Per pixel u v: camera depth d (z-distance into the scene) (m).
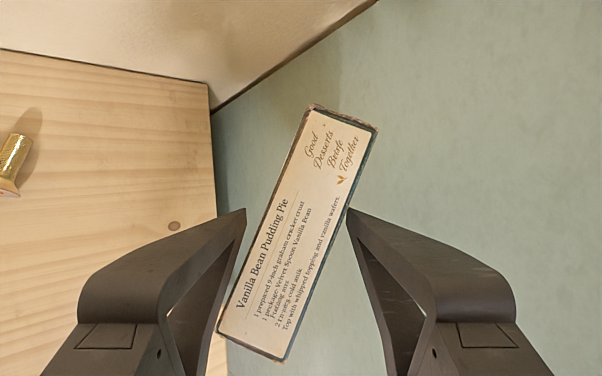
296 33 0.261
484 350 0.062
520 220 0.147
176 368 0.079
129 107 0.298
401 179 0.200
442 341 0.065
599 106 0.124
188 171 0.329
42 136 0.254
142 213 0.297
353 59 0.229
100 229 0.274
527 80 0.143
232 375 0.438
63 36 0.237
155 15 0.220
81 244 0.264
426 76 0.183
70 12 0.209
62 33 0.232
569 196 0.133
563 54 0.132
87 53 0.265
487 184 0.158
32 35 0.232
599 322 0.126
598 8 0.123
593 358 0.128
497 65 0.153
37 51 0.255
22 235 0.241
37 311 0.242
